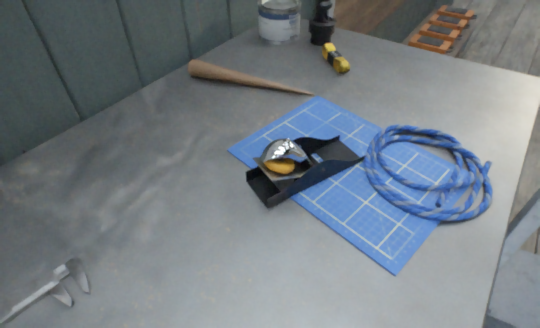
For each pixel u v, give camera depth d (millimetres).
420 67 729
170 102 640
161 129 581
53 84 556
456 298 367
